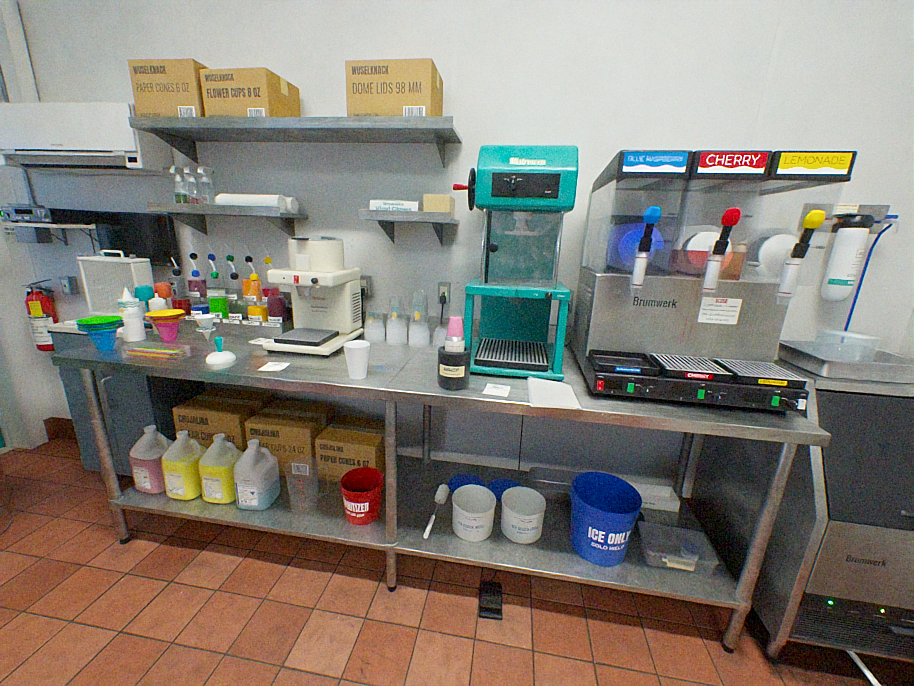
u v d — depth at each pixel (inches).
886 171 58.89
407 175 70.12
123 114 67.63
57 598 58.28
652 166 44.28
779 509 51.61
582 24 60.20
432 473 76.86
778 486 46.82
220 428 73.63
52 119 69.98
